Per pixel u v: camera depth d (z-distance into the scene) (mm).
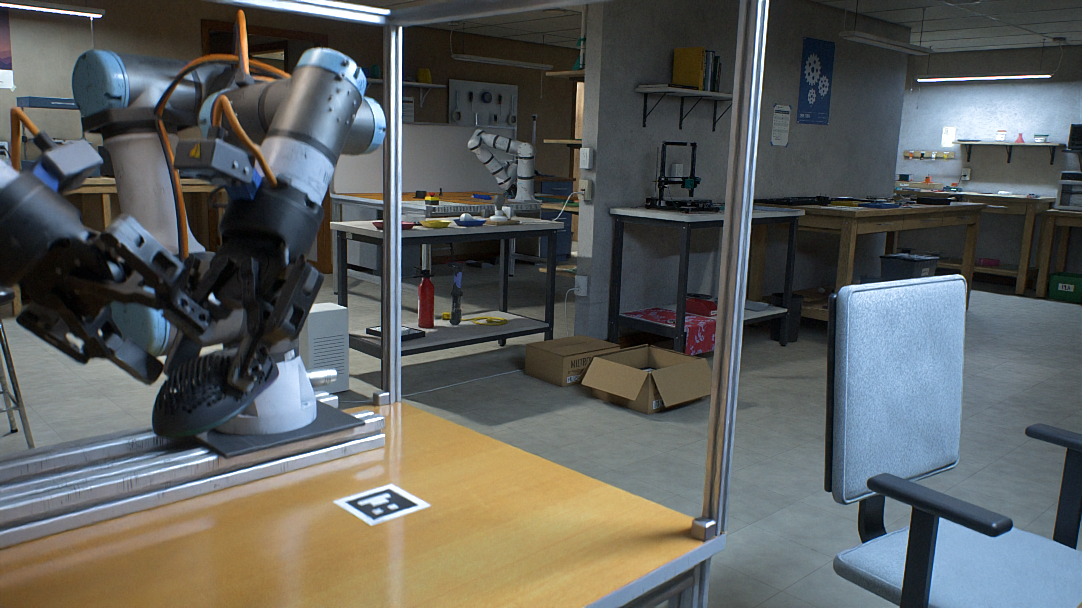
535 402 4082
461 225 4353
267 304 663
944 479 3273
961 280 1817
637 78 4934
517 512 915
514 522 891
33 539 819
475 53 8516
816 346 5477
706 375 4131
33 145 6022
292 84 729
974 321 6506
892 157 7281
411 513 904
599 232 4921
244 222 667
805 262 6566
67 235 584
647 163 5113
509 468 1039
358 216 7562
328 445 1046
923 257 6932
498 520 894
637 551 835
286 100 722
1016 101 8225
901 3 6025
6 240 564
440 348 4346
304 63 733
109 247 582
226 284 680
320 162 711
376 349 4177
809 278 6646
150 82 888
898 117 7240
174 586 742
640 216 4739
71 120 6160
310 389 1056
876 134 7020
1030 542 1695
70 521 838
